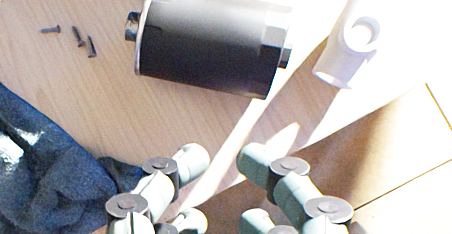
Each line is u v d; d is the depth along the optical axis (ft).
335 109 1.615
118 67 1.733
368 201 3.918
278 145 1.664
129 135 1.758
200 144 1.714
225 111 1.683
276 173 0.765
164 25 1.441
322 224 0.656
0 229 1.820
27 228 1.731
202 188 1.733
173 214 1.765
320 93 1.618
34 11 1.765
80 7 1.731
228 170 1.707
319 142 3.928
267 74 1.430
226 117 1.685
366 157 3.876
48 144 1.809
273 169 0.772
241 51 1.416
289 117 1.646
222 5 1.429
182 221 0.900
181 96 1.705
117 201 0.738
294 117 1.643
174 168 0.797
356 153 3.886
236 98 1.671
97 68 1.748
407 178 3.839
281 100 1.644
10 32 1.792
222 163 1.708
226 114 1.684
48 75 1.786
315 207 0.688
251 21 1.406
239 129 1.682
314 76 1.614
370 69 1.580
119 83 1.740
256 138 1.675
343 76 1.479
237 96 1.669
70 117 1.791
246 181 4.077
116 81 1.741
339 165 3.922
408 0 1.533
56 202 1.711
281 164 0.779
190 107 1.704
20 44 1.791
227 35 1.414
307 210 0.685
